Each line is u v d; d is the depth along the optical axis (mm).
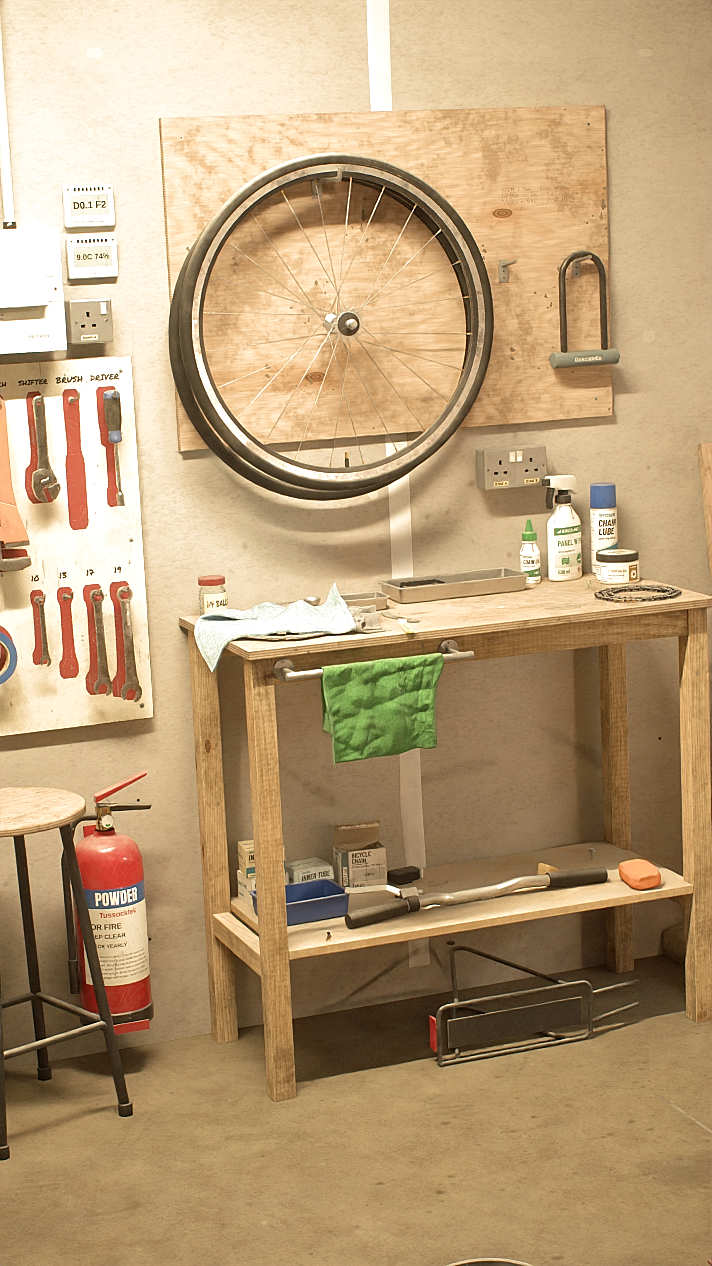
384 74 4707
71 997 4764
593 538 4982
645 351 5018
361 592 4862
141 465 4647
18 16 4424
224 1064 4704
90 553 4615
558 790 5104
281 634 4403
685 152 4980
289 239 4671
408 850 4992
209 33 4564
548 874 4762
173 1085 4603
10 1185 4157
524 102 4828
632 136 4929
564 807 5116
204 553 4723
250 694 4359
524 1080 4543
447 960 5068
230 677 4784
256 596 4778
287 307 4691
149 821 4768
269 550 4773
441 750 4985
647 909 5233
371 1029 4867
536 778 5080
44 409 4500
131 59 4515
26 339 4425
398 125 4718
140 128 4542
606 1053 4667
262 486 4695
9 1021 4723
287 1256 3821
